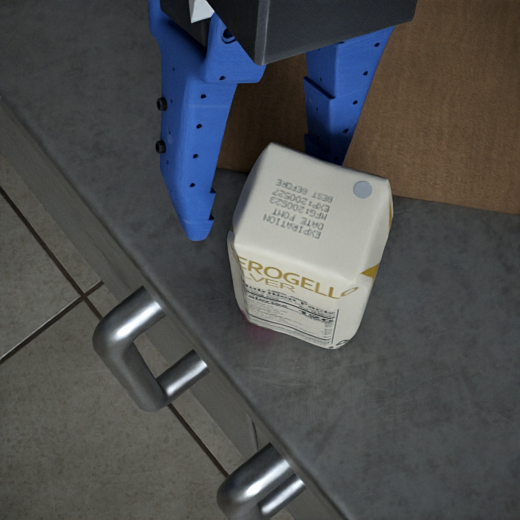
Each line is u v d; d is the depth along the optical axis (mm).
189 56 342
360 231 356
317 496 461
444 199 461
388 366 450
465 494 437
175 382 763
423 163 465
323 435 443
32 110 477
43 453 1320
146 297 572
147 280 463
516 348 450
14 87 480
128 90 479
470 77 473
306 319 401
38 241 1382
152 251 462
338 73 370
